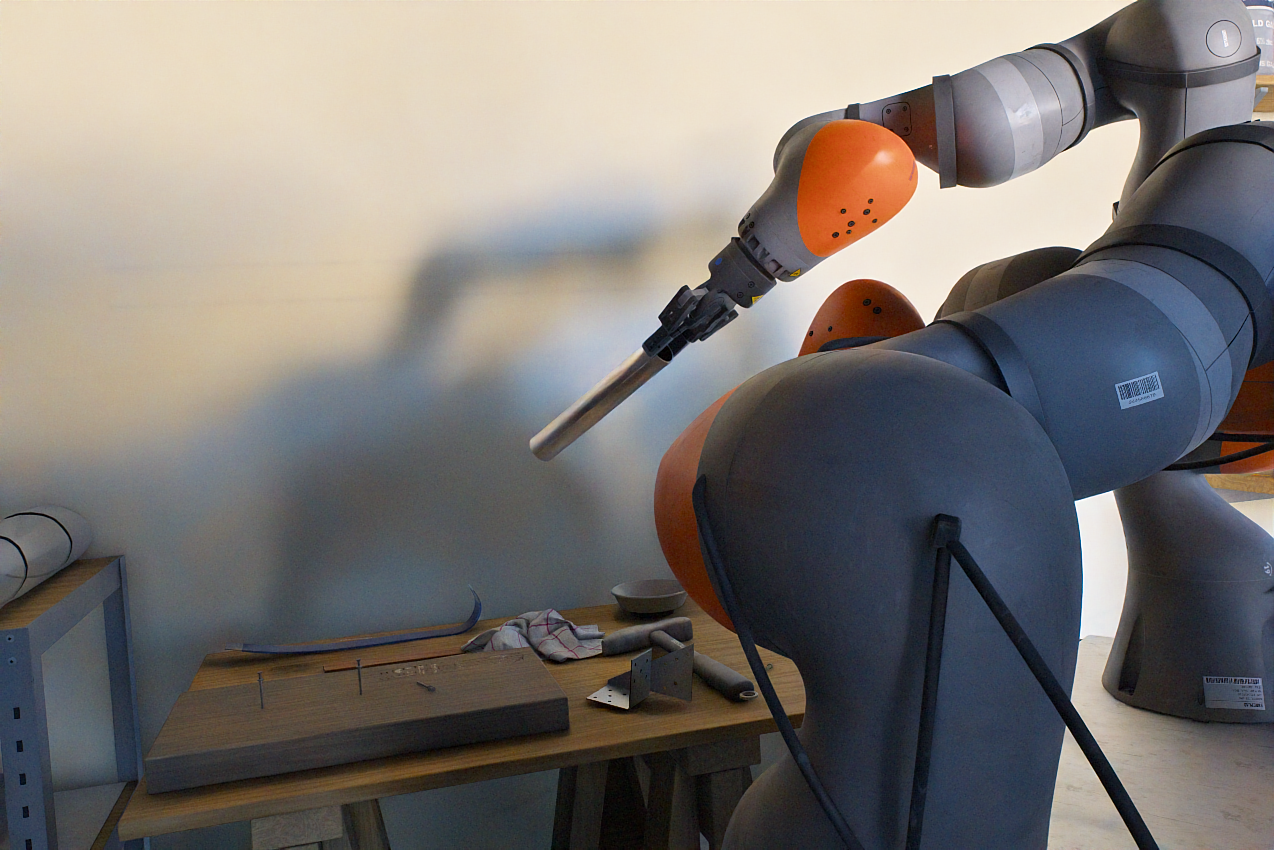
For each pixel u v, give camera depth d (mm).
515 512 1837
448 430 1799
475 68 1792
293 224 1716
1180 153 696
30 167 1605
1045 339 572
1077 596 458
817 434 462
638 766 1617
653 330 1898
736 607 482
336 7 1724
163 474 1672
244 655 1544
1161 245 616
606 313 1872
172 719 1136
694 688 1256
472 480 1813
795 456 464
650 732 1112
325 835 1016
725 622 540
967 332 586
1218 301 590
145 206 1652
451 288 1792
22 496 1616
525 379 1834
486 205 1805
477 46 1792
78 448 1636
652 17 1879
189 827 971
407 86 1761
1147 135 1119
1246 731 1123
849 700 450
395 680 1236
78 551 1514
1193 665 1174
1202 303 585
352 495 1757
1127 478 591
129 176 1644
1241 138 665
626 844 1709
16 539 1282
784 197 1132
